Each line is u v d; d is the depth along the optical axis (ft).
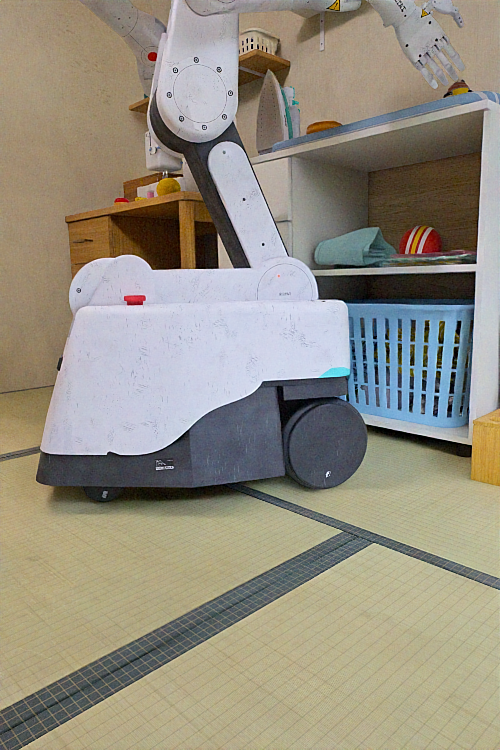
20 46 7.008
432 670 1.970
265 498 3.562
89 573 2.681
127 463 3.274
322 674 1.962
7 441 4.995
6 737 1.716
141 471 3.264
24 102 7.114
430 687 1.889
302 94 6.438
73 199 7.698
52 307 7.657
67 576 2.658
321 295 5.526
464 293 5.261
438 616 2.284
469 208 5.123
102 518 3.308
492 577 2.571
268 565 2.722
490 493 3.567
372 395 4.868
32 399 6.821
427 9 3.690
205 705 1.829
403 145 4.704
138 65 5.082
